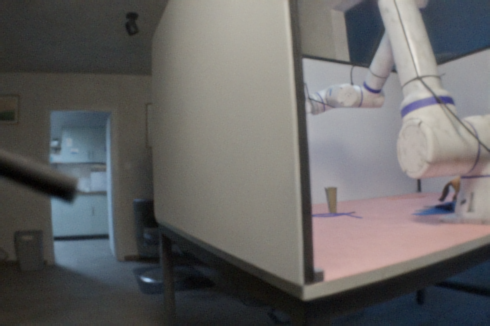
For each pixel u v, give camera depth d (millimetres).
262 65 596
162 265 1621
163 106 1429
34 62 3761
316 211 1598
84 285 3188
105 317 2376
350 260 621
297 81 517
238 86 694
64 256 4539
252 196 638
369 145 2266
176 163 1208
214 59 829
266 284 623
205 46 896
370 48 3993
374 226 1010
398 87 2440
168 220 1361
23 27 2842
